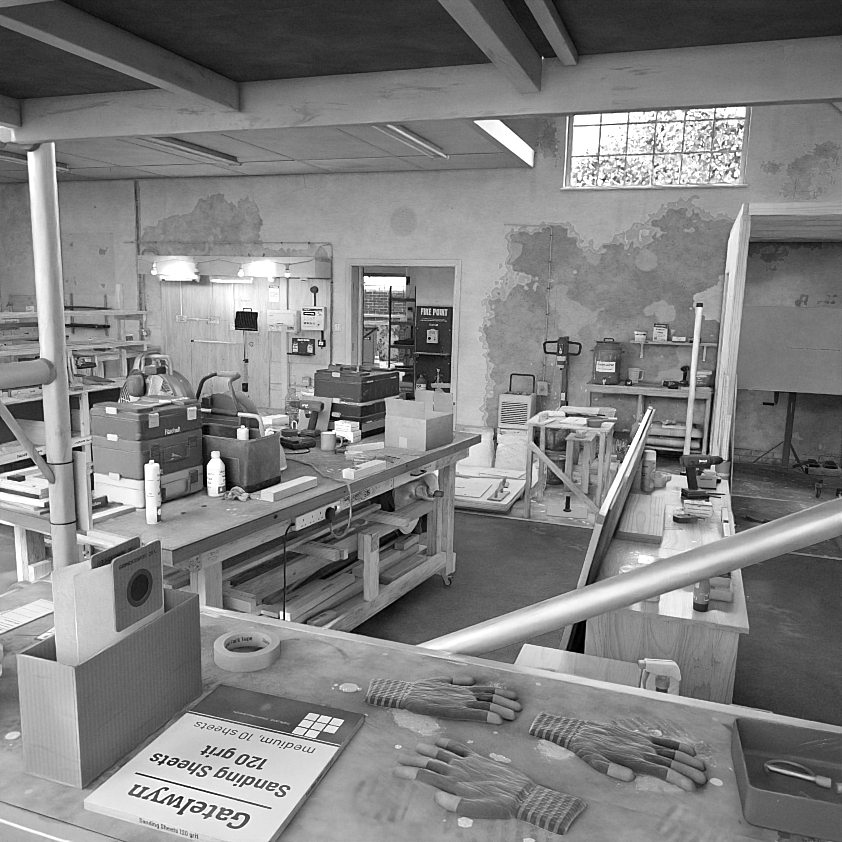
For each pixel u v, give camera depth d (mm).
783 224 6372
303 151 8143
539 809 888
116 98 1320
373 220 9512
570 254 8765
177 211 10454
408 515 3984
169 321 10761
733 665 2257
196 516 2817
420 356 12240
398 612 4306
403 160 8524
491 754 1012
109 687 951
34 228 1559
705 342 8422
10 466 6198
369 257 9607
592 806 915
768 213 5598
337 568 4166
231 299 10362
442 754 977
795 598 4655
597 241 8641
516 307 9074
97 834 847
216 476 3066
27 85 1288
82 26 925
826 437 8161
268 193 9944
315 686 1175
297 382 10240
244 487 3133
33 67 1179
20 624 1354
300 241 9897
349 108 1180
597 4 865
